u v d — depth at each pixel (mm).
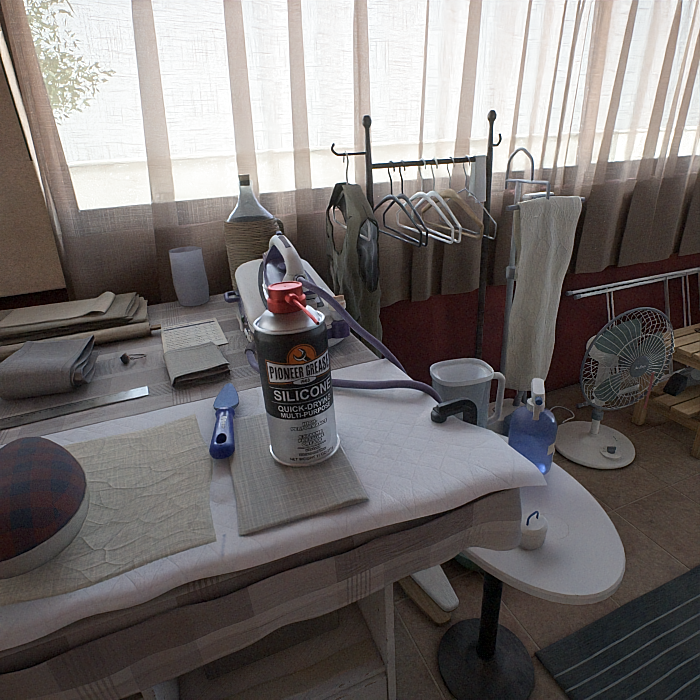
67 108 1224
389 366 906
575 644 1250
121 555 507
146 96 1291
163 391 908
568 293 2258
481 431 704
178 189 1392
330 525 537
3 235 1305
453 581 1465
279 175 1521
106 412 844
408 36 1514
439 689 1177
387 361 928
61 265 1386
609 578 773
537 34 1645
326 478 607
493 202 1878
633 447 1989
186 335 1177
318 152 1508
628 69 1850
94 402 876
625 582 1425
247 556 502
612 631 1276
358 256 1263
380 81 1502
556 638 1278
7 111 1211
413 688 1181
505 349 1854
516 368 1714
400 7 1463
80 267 1371
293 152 1496
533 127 1810
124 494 600
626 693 1134
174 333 1195
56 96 1204
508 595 1409
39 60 1167
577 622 1317
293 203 1586
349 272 1328
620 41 1837
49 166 1265
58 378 889
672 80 1952
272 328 566
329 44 1427
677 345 1927
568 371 2509
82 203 1312
